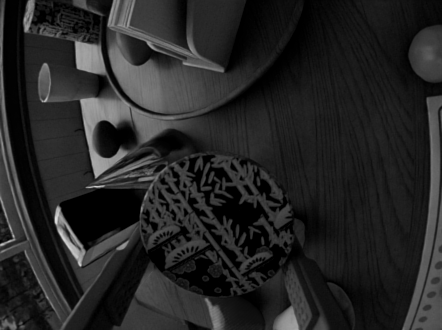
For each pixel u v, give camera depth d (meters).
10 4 0.598
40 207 0.770
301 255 0.092
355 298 0.241
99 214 0.327
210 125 0.295
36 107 0.776
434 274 0.179
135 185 0.252
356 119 0.208
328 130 0.225
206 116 0.295
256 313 0.287
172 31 0.150
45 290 0.773
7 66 0.641
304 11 0.205
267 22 0.194
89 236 0.287
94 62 0.396
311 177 0.245
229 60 0.220
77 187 0.953
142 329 1.165
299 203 0.259
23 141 0.724
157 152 0.275
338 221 0.239
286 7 0.181
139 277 0.089
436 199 0.172
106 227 0.318
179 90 0.261
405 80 0.172
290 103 0.239
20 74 0.696
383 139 0.197
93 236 0.291
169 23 0.143
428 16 0.141
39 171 0.780
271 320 0.319
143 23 0.123
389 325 0.219
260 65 0.208
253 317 0.276
